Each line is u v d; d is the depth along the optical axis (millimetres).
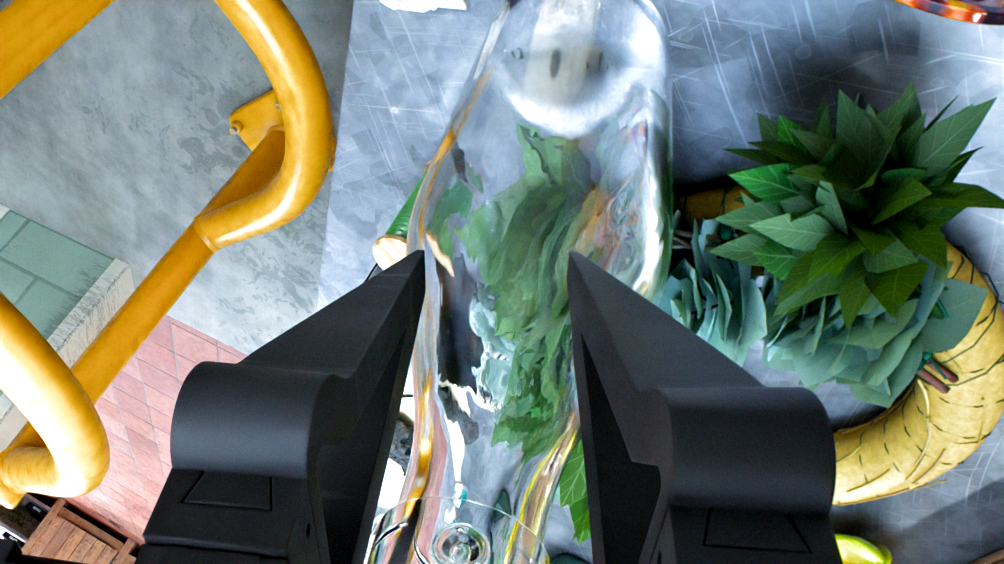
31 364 895
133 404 3784
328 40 1532
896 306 272
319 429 105
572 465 506
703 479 86
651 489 125
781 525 84
